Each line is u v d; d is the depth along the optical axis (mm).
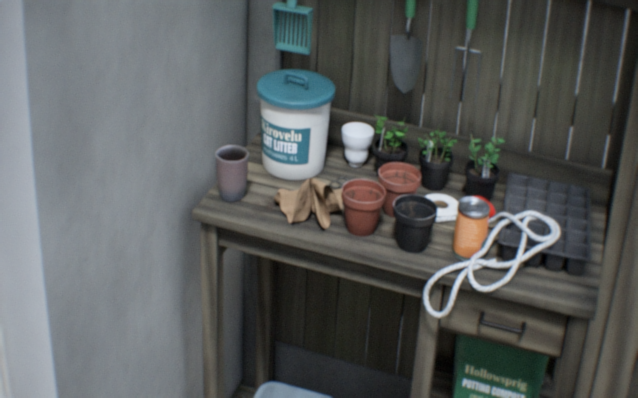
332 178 2398
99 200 1893
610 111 2296
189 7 2155
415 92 2459
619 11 2191
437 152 2406
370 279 2169
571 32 2254
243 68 2563
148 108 2042
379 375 2849
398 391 2848
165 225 2237
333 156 2497
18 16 1511
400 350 2791
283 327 2906
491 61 2355
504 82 2366
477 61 2368
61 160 1720
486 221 2078
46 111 1639
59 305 1798
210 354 2407
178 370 2468
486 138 2440
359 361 2855
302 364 2932
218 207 2249
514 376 2270
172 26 2086
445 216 2255
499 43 2330
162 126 2128
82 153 1793
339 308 2804
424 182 2373
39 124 1624
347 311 2798
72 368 1889
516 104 2378
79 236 1835
